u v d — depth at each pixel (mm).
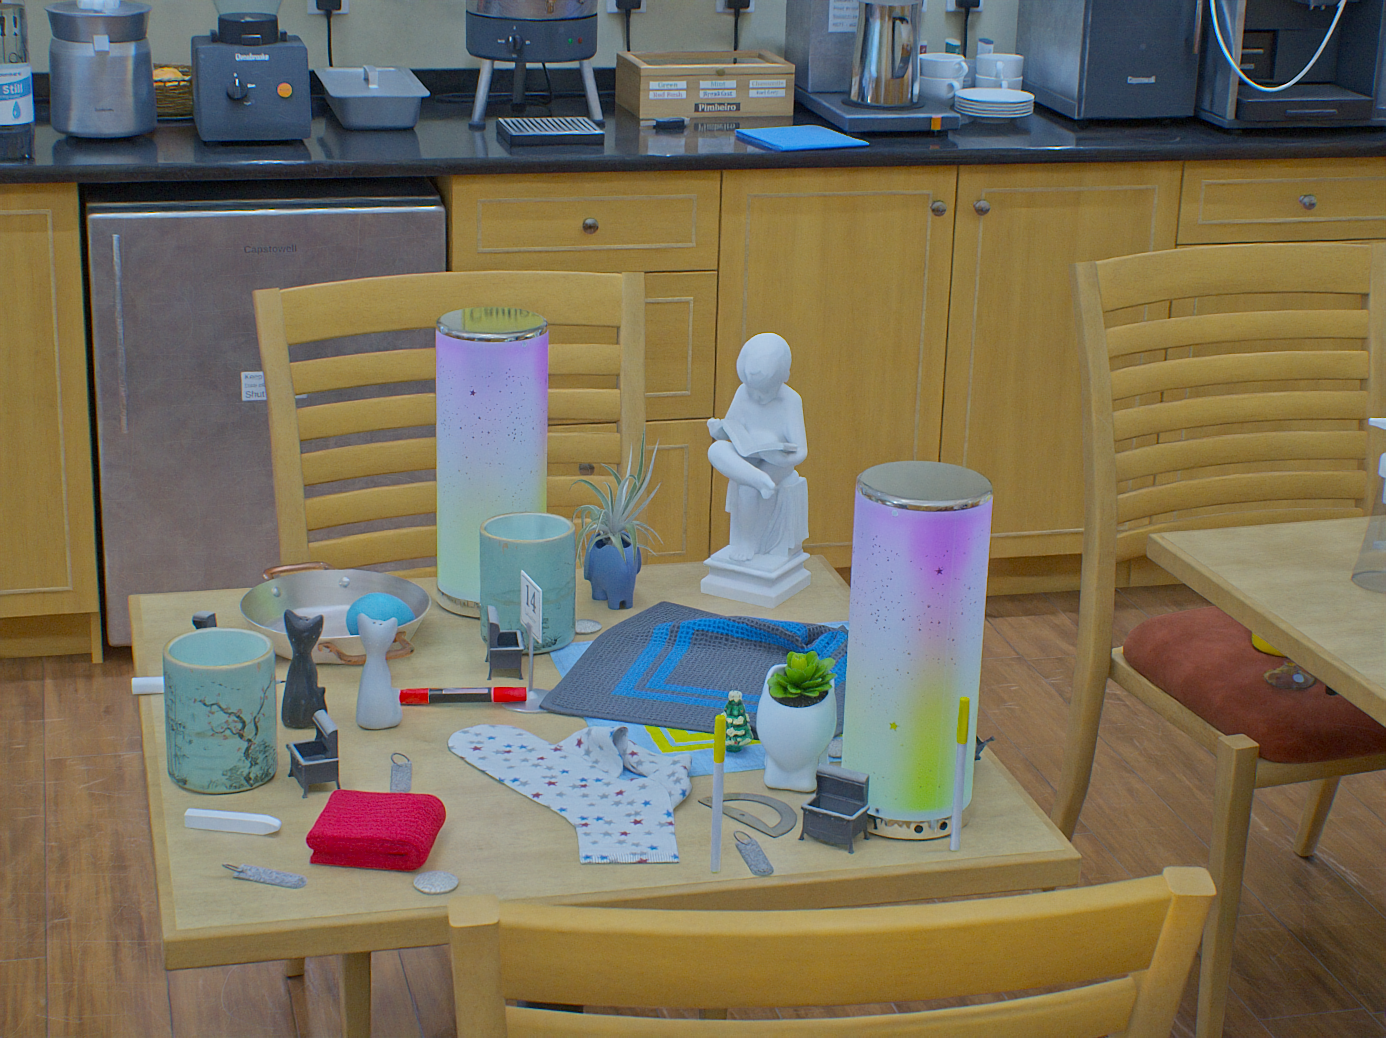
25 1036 3238
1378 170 4712
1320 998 3429
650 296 4439
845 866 2181
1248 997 3426
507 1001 3358
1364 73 4734
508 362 2622
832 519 4667
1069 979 1661
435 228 4288
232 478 4343
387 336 4329
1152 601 4878
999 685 4452
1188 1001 3411
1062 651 4615
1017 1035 1684
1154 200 4616
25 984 3363
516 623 2603
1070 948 1643
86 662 4429
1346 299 4783
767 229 4452
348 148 4294
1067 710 4354
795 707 2290
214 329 4251
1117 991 1702
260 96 4271
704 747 2409
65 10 4304
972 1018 1664
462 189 4293
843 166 4414
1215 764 4156
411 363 3202
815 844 2220
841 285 4521
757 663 2606
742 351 2720
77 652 4464
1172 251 3464
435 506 3232
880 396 4610
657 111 4661
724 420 2759
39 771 3997
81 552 4335
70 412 4252
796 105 4847
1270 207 4681
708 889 2136
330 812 2181
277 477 3121
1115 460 3428
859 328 4557
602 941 1586
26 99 4077
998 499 4739
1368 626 2773
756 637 2636
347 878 2132
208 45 4263
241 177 4162
